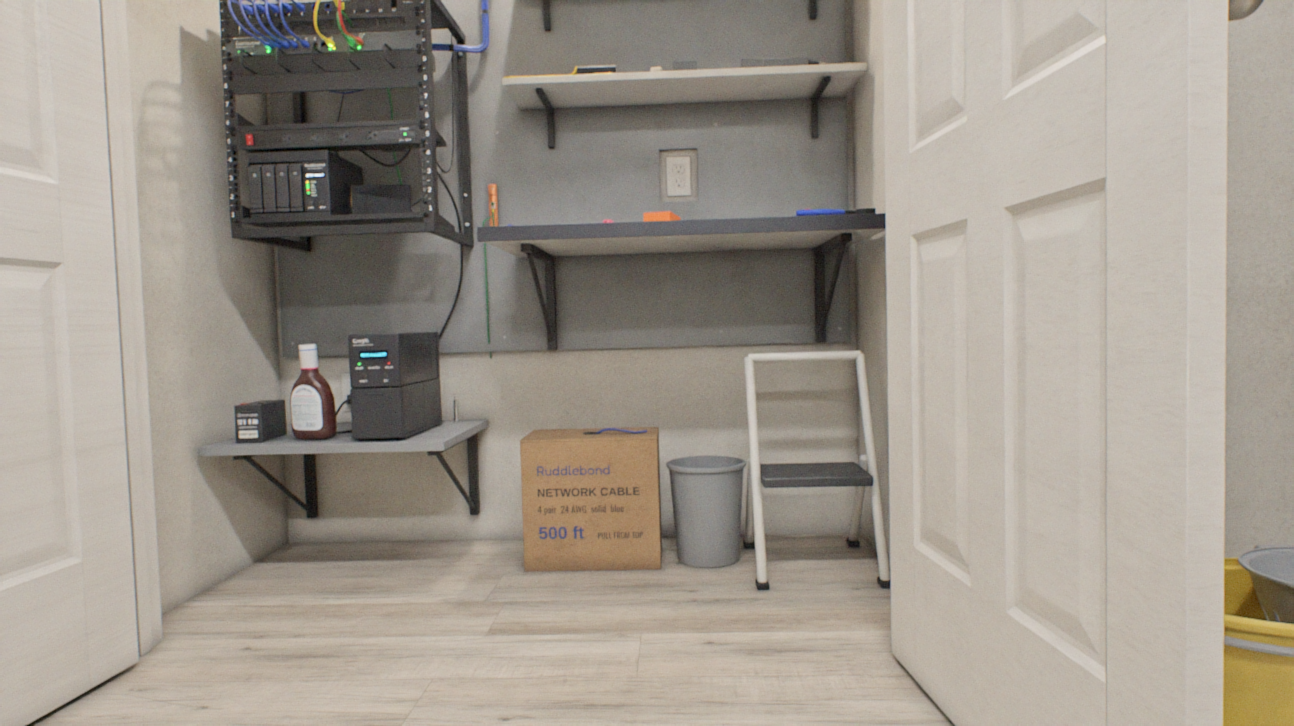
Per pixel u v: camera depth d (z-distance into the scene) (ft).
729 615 5.625
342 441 6.467
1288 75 4.620
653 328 7.624
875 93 6.665
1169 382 2.375
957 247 3.792
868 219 5.935
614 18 7.495
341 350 7.752
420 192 7.646
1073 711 2.927
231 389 6.980
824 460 7.685
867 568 6.596
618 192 7.573
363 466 7.864
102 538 4.752
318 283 7.728
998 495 3.442
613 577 6.549
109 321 4.841
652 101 7.418
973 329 3.628
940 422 4.030
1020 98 3.163
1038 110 3.037
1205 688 2.347
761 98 7.421
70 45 4.603
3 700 4.103
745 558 6.972
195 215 6.520
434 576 6.712
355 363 6.366
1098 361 2.748
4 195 4.171
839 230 6.101
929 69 4.032
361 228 6.410
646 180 7.557
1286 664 2.986
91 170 4.732
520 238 6.043
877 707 4.234
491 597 6.145
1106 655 2.721
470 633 5.428
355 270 7.708
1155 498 2.451
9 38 4.225
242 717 4.323
